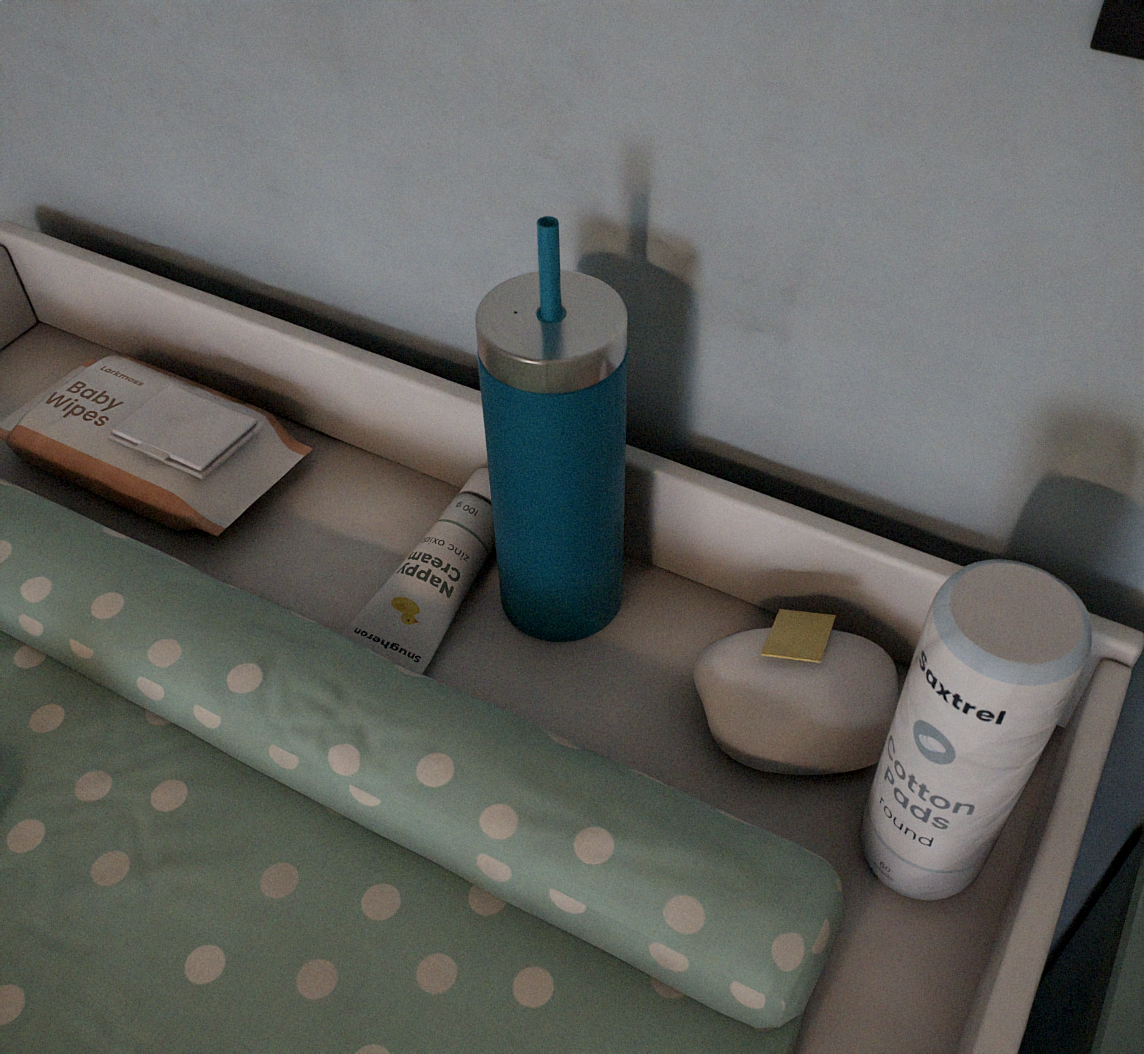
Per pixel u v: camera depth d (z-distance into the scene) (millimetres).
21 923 553
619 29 544
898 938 567
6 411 838
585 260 648
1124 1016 540
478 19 579
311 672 608
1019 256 521
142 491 730
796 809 615
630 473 679
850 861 595
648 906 521
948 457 614
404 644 683
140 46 710
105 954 542
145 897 560
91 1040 516
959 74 481
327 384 770
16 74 788
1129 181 476
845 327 592
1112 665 586
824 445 651
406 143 656
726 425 678
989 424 588
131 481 733
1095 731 561
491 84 601
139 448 735
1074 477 583
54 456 756
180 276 849
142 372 801
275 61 664
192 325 802
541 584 653
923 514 649
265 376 799
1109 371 536
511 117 608
